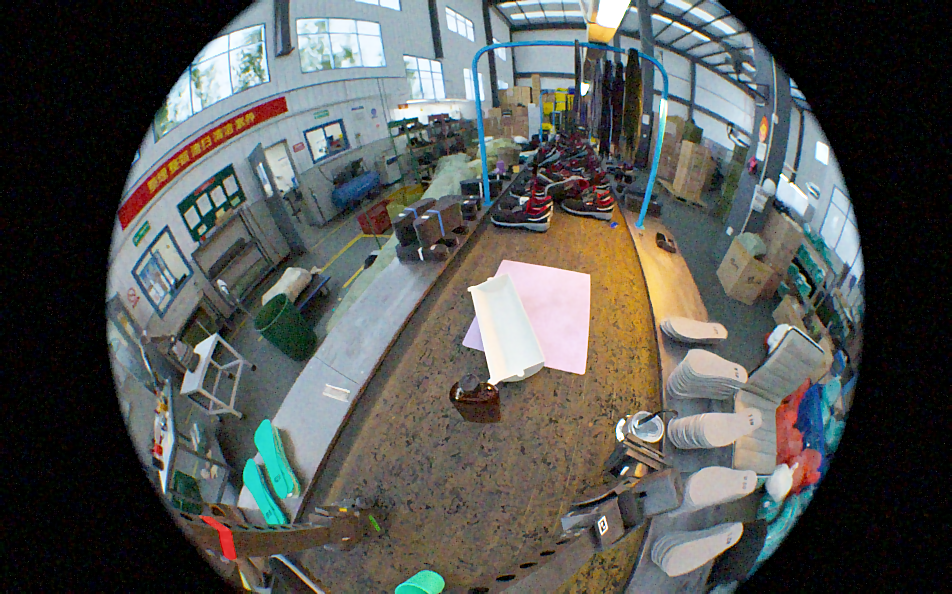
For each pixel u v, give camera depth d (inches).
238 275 86.07
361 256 98.57
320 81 83.59
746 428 8.83
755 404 14.29
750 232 49.15
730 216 58.71
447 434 18.29
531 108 189.02
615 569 7.24
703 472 8.67
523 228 41.79
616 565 7.53
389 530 11.72
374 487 14.55
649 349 21.67
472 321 27.23
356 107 128.52
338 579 6.44
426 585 6.78
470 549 10.83
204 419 30.27
